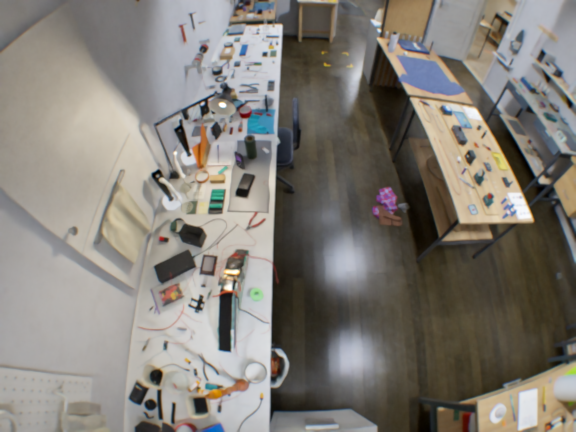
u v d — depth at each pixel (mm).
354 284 2035
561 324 1682
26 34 456
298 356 1765
